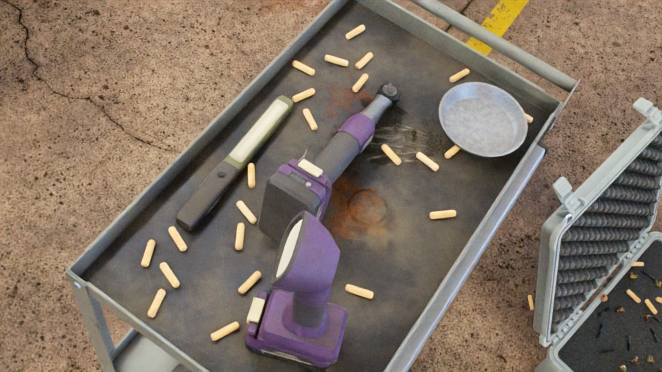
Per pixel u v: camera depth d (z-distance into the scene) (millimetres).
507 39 2583
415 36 1374
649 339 1894
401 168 1220
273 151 1207
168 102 2269
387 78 1313
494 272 2113
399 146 1242
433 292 1115
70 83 2260
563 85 1344
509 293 2085
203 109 2272
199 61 2364
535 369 1953
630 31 2682
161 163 2158
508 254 2148
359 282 1108
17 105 2197
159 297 1047
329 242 842
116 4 2442
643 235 2030
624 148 1724
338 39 1346
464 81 1333
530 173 1268
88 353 1853
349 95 1284
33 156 2117
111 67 2310
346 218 1160
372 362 1048
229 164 1159
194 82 2320
